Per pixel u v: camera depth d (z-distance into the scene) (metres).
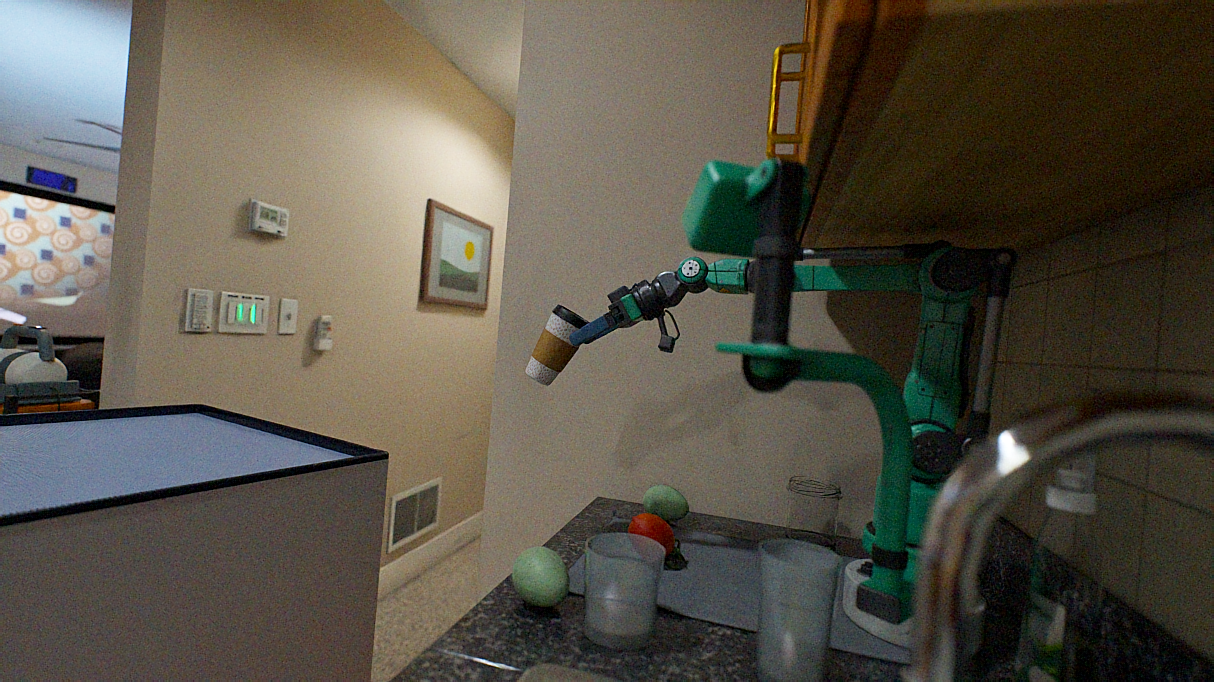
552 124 1.149
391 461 2.486
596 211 1.120
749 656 0.563
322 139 1.967
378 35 2.195
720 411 1.047
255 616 0.727
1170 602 0.466
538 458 1.142
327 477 0.801
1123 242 0.568
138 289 1.446
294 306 1.902
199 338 1.596
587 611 0.627
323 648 0.815
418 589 2.578
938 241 0.686
